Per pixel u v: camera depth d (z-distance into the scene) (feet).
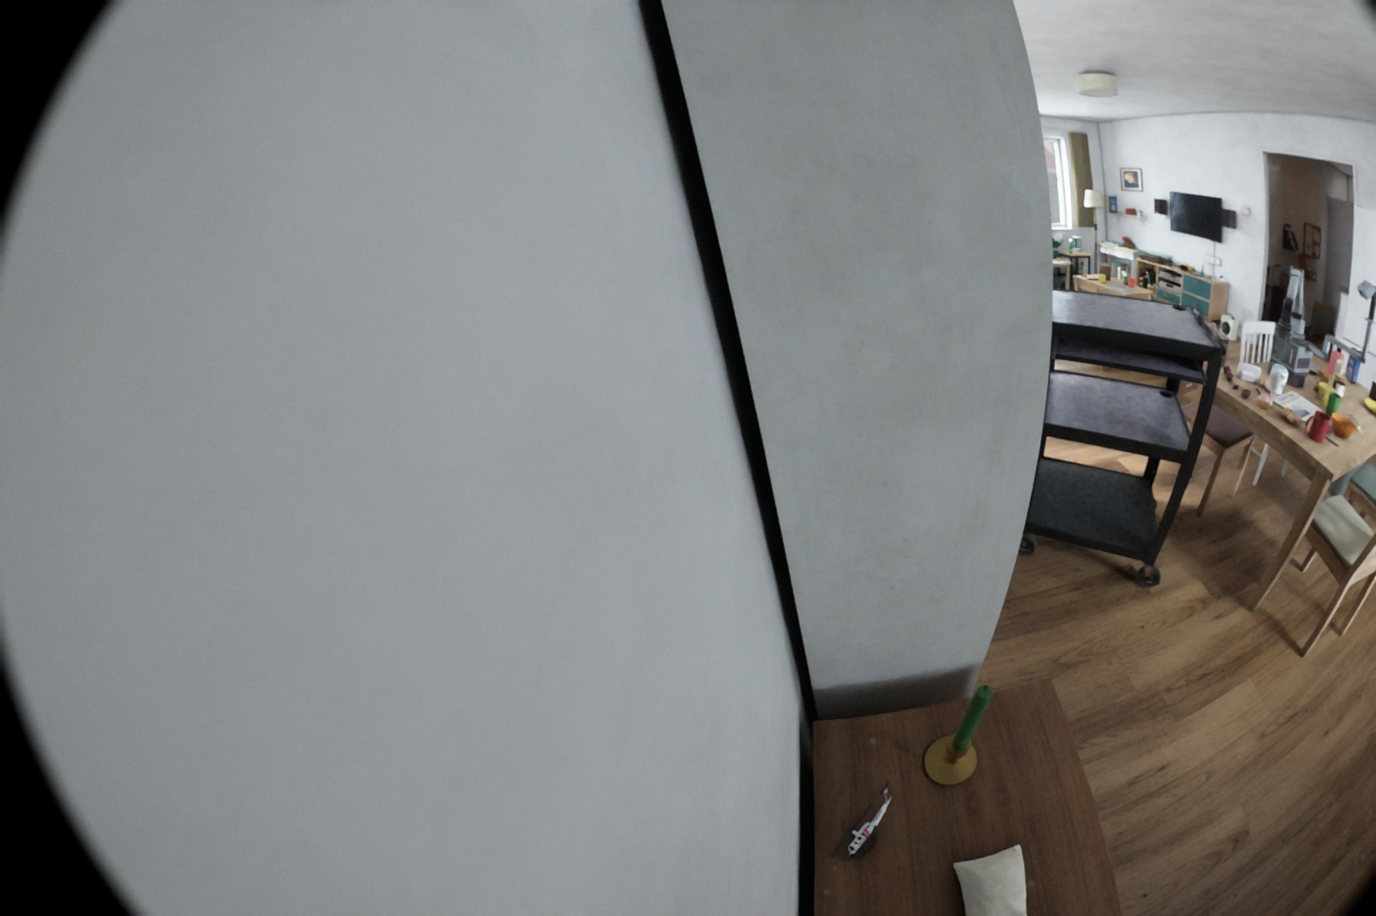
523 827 0.204
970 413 1.299
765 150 0.972
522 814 0.209
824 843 1.338
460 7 0.204
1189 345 2.741
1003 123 0.847
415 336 0.218
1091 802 1.055
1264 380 3.084
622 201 0.607
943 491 1.457
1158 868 1.318
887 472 1.433
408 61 0.171
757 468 1.721
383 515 0.182
